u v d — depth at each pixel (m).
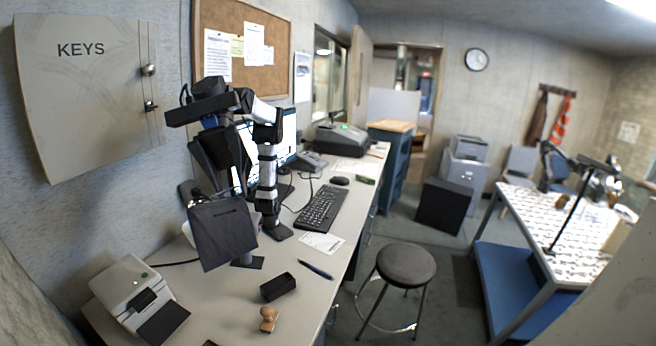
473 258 1.732
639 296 0.222
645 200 1.065
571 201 1.164
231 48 0.797
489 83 2.304
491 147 2.564
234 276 0.582
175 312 0.404
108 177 0.461
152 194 0.609
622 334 0.220
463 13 1.897
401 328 1.170
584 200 1.165
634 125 1.262
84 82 0.310
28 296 0.184
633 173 1.260
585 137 1.974
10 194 0.226
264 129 0.700
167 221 0.674
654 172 1.030
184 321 0.415
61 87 0.267
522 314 0.720
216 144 0.363
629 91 1.304
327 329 1.179
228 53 0.790
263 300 0.516
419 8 2.027
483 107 2.437
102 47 0.324
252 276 0.591
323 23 1.610
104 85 0.354
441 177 2.653
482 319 1.145
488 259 1.434
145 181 0.580
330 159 1.555
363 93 2.502
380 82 12.016
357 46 1.903
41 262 0.281
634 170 1.249
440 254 1.827
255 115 0.566
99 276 0.356
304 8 1.281
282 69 1.195
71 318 0.324
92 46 0.302
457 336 1.060
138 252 0.562
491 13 1.689
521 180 2.320
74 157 0.319
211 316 0.445
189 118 0.309
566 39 1.632
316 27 1.567
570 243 0.763
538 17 1.406
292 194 1.075
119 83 0.387
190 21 0.597
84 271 0.386
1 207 0.207
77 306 0.349
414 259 1.036
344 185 1.179
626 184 1.341
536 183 2.456
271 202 0.734
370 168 1.425
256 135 0.702
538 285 1.102
